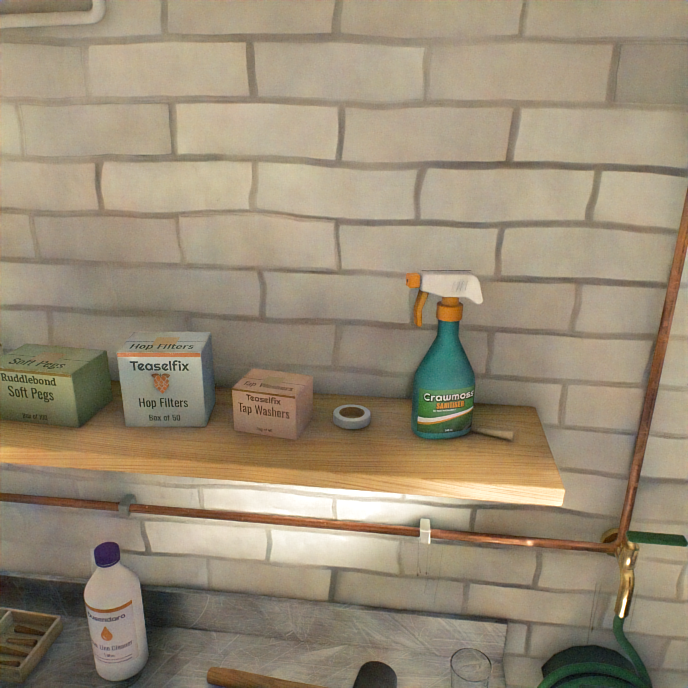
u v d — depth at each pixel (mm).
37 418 877
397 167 854
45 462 822
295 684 1020
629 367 914
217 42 826
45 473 1105
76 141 893
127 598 1019
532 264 878
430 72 808
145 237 931
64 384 849
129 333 990
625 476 975
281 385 851
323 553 1095
